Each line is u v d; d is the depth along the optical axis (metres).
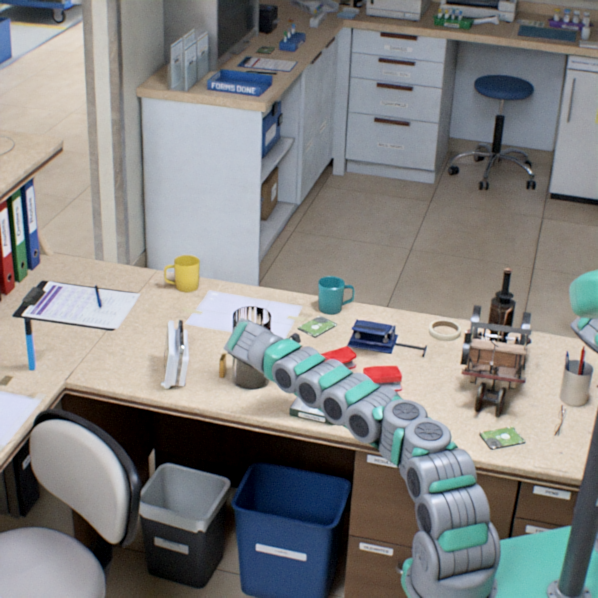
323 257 5.278
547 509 2.717
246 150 4.657
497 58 6.184
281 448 3.606
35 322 3.161
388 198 5.910
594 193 5.824
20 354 3.009
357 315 3.262
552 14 5.989
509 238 5.535
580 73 5.541
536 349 3.128
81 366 2.969
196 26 4.797
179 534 3.215
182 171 4.788
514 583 2.176
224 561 3.430
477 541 2.085
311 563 3.152
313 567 3.158
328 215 5.694
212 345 3.087
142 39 4.626
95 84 4.496
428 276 5.146
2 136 3.350
